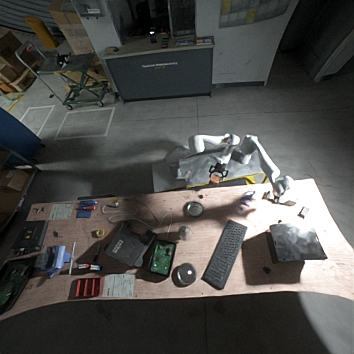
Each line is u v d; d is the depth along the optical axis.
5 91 4.128
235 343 1.586
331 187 2.195
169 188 1.686
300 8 3.307
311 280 1.090
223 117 3.002
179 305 1.768
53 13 3.694
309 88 3.148
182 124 3.029
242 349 1.570
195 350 1.591
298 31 3.514
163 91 3.217
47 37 5.025
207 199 1.437
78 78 3.780
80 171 2.765
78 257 1.317
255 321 1.638
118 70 2.895
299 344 1.576
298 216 1.290
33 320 1.869
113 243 1.256
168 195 1.492
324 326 1.618
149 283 1.184
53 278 1.260
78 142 3.090
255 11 2.402
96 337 1.719
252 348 1.570
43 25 4.925
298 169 2.373
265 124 2.827
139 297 1.147
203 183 1.682
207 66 2.804
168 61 2.756
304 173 2.334
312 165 2.378
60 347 1.742
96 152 2.924
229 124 2.909
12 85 4.066
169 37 2.749
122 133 3.078
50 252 1.190
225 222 1.331
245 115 2.970
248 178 2.149
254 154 1.772
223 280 1.130
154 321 1.720
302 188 1.393
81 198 1.594
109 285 1.200
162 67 2.842
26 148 2.766
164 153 2.761
